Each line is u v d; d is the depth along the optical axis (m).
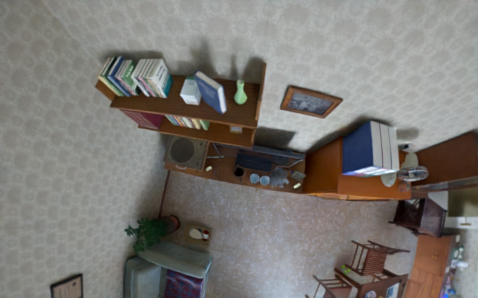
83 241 0.779
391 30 0.327
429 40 0.270
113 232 1.136
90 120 0.851
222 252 1.964
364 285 1.088
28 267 0.312
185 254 1.628
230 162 1.763
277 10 0.422
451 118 0.499
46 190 0.537
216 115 0.778
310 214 2.079
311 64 0.613
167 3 0.434
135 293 1.089
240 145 1.097
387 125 0.847
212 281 1.829
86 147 0.846
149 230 1.504
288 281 1.794
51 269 0.456
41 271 0.384
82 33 0.530
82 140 0.805
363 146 0.860
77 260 0.685
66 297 0.479
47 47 0.419
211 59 0.711
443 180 0.678
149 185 1.771
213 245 1.996
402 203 1.833
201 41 0.609
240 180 1.541
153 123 1.056
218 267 1.897
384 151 0.757
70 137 0.705
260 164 1.735
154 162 1.837
